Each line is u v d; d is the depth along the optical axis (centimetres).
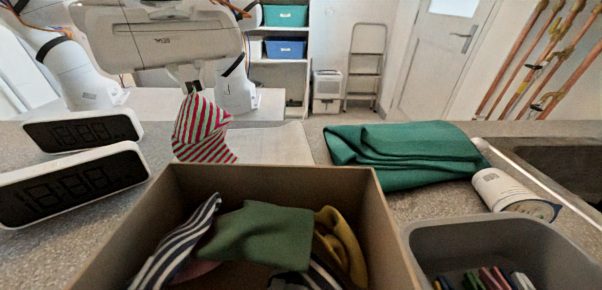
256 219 22.2
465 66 134.3
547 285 26.7
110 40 27.2
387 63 241.2
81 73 75.2
